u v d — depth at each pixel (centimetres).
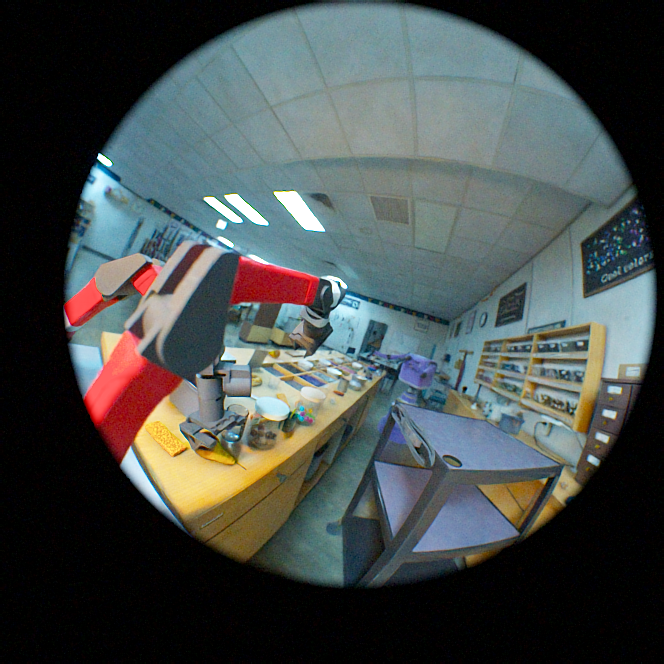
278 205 332.1
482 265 283.0
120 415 7.9
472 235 226.8
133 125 144.9
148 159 215.9
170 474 20.5
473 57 51.3
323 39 60.8
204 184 318.2
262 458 39.8
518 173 104.8
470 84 66.4
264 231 504.6
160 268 28.4
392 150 135.3
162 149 185.4
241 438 43.6
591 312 91.9
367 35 55.8
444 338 755.2
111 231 394.0
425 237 278.2
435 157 126.8
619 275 67.8
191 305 12.4
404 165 167.0
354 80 85.9
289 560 45.1
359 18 46.6
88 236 314.6
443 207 203.3
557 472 38.0
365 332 854.1
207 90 97.0
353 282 730.3
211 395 30.3
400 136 119.9
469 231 222.2
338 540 66.5
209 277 13.5
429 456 44.9
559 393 100.3
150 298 13.4
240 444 41.0
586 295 99.0
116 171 320.4
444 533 40.0
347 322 890.9
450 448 51.7
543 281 172.2
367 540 60.1
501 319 267.7
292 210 337.4
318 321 39.8
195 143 170.9
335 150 152.7
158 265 28.7
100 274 18.6
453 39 46.2
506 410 139.5
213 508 19.3
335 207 284.3
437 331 771.6
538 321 165.7
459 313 608.1
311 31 55.9
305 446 54.7
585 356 78.7
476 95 70.9
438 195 188.2
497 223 186.4
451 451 49.6
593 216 96.4
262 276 21.7
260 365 104.2
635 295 54.0
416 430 61.8
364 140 133.6
